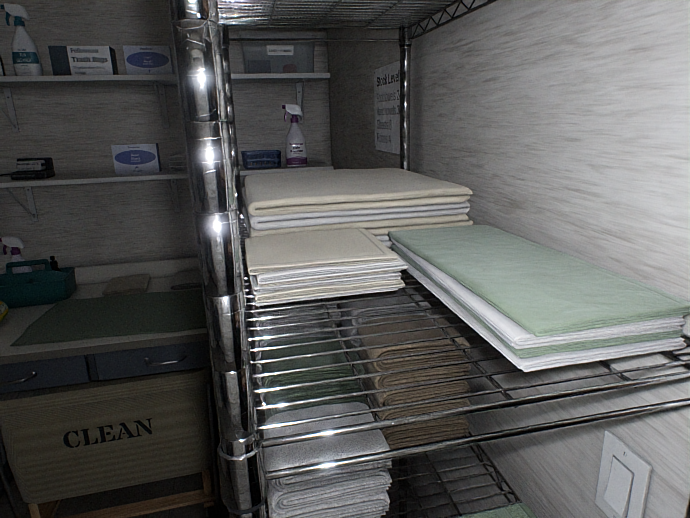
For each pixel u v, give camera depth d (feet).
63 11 6.352
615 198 1.869
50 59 6.011
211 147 0.854
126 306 6.266
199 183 0.871
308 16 3.166
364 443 2.463
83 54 6.076
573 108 2.057
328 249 2.060
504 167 2.638
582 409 2.173
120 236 7.264
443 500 4.027
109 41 6.556
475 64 2.852
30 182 6.048
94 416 5.648
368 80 5.144
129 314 6.000
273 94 7.194
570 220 2.140
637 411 1.299
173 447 6.004
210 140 0.850
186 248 7.524
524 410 2.655
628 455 1.896
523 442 2.695
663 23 1.596
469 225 2.513
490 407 1.186
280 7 2.894
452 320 3.515
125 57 6.258
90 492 5.928
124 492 7.125
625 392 1.907
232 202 0.905
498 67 2.609
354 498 2.468
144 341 5.318
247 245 2.176
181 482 7.289
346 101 6.250
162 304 6.298
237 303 0.951
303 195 2.488
